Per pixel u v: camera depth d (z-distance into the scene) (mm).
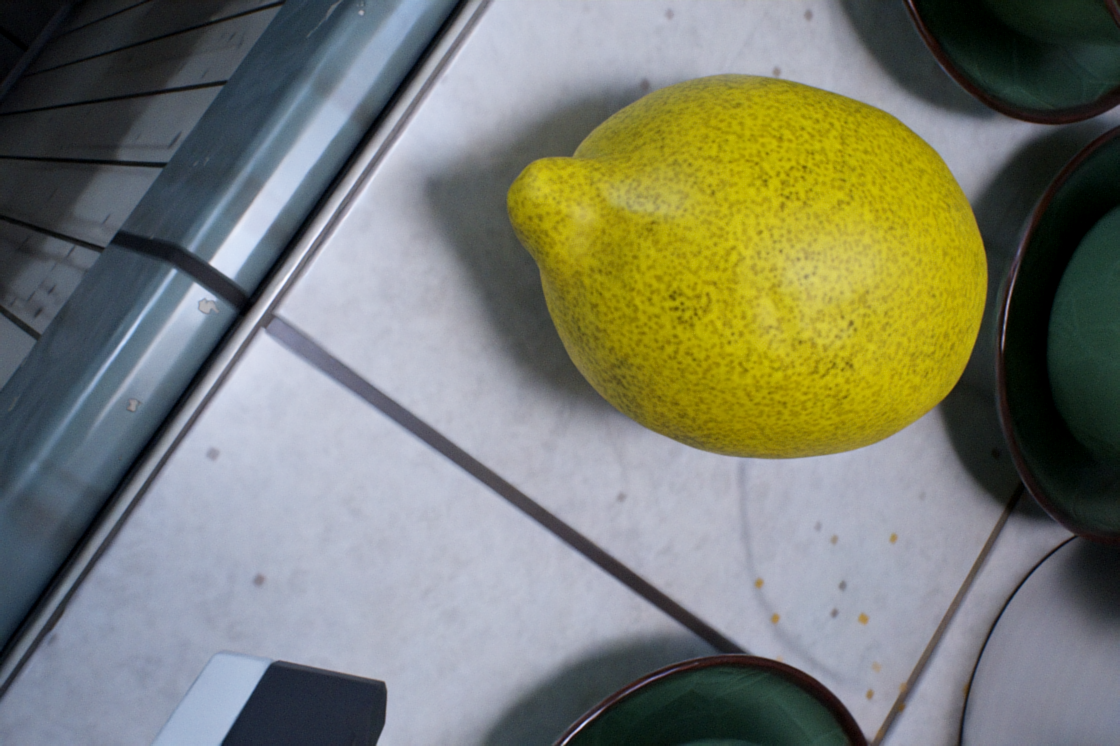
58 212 498
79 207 473
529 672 305
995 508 371
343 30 267
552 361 298
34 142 658
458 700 297
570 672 311
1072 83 342
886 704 361
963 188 349
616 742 307
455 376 287
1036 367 358
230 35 455
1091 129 369
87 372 254
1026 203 361
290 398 270
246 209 260
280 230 264
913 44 335
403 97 274
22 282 470
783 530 336
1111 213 345
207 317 259
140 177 427
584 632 311
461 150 281
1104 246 336
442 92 277
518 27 283
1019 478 374
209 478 264
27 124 719
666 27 300
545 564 304
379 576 284
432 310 282
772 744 329
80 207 472
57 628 254
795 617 341
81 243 448
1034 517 379
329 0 283
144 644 262
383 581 285
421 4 271
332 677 116
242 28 447
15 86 883
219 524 266
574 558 307
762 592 335
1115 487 375
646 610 319
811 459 337
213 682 113
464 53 278
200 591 266
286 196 263
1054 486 360
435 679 294
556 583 306
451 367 286
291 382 269
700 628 326
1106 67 346
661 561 319
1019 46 338
